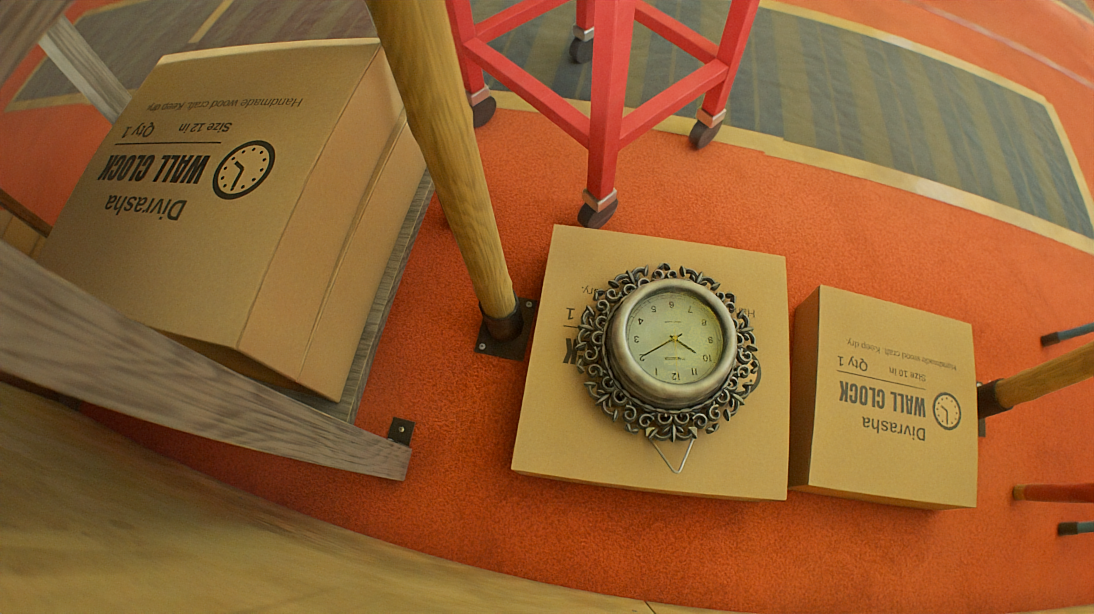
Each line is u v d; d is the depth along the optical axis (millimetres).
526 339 726
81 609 132
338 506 636
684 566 602
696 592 587
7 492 192
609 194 719
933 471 550
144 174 390
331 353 463
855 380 604
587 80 941
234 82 434
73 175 921
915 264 773
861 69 976
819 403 594
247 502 557
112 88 594
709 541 613
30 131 1029
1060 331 672
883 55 1004
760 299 647
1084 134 946
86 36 1222
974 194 837
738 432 578
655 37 999
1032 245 791
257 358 347
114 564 193
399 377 710
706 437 577
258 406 316
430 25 248
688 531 620
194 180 381
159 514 331
